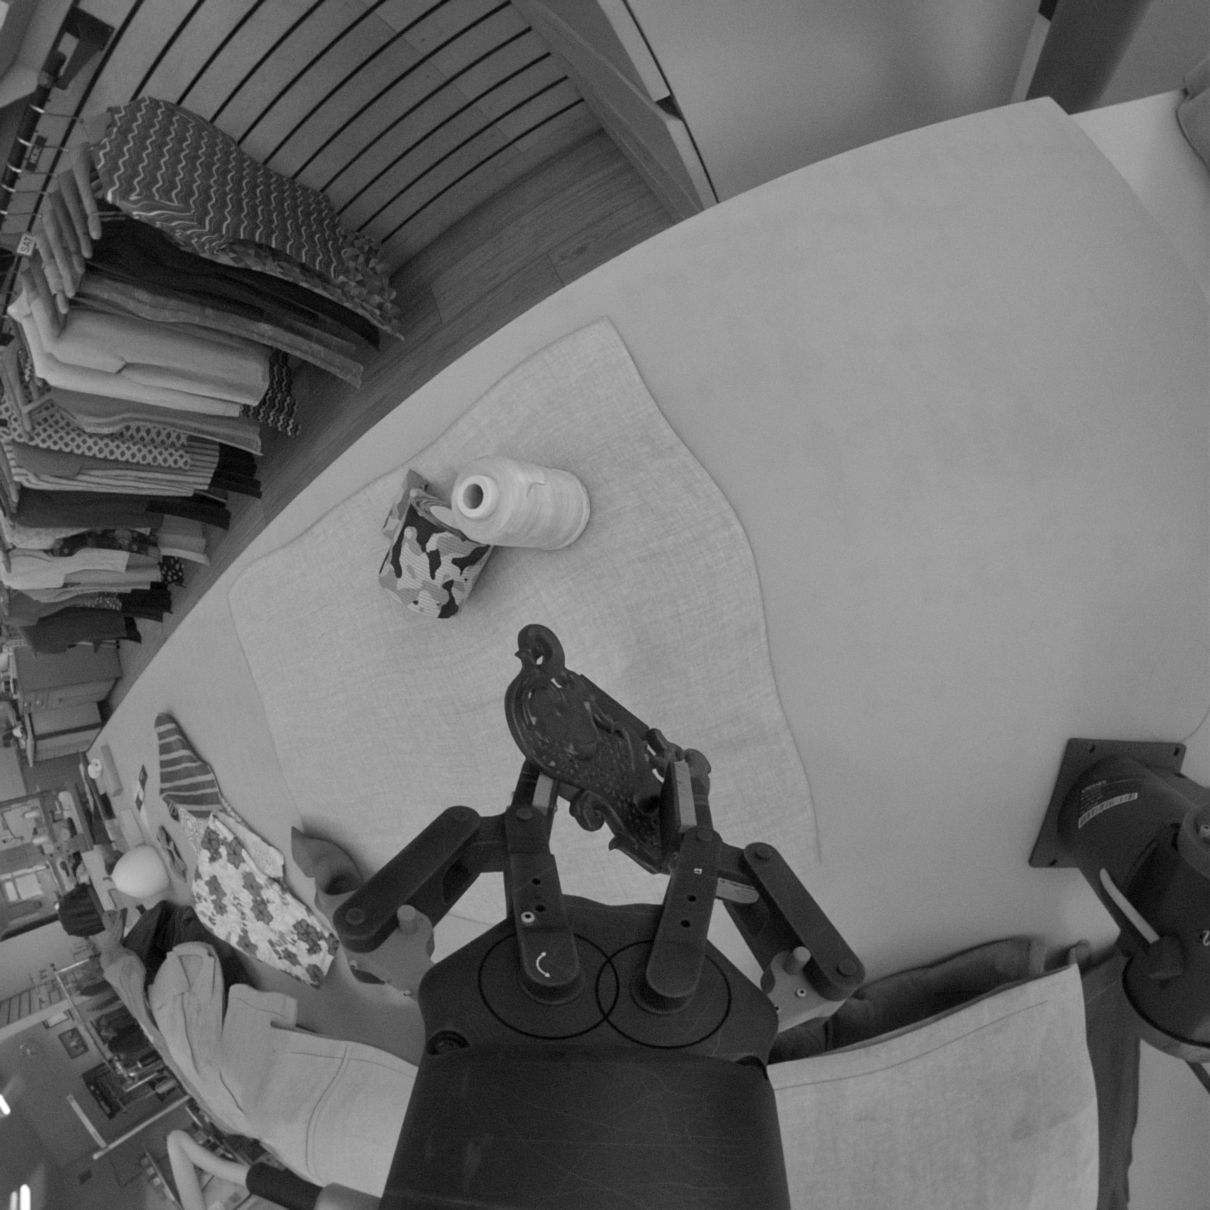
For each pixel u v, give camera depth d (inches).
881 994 8.75
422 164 41.46
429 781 13.84
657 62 11.09
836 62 11.35
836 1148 5.60
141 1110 99.23
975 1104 4.89
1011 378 7.88
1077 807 6.89
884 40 10.02
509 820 5.72
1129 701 7.00
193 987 19.37
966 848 8.56
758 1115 2.14
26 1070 67.34
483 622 12.77
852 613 9.56
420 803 14.06
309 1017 20.01
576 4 10.07
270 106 26.15
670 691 11.03
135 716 25.54
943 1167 4.16
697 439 10.59
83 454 33.38
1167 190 5.56
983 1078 5.23
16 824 105.96
